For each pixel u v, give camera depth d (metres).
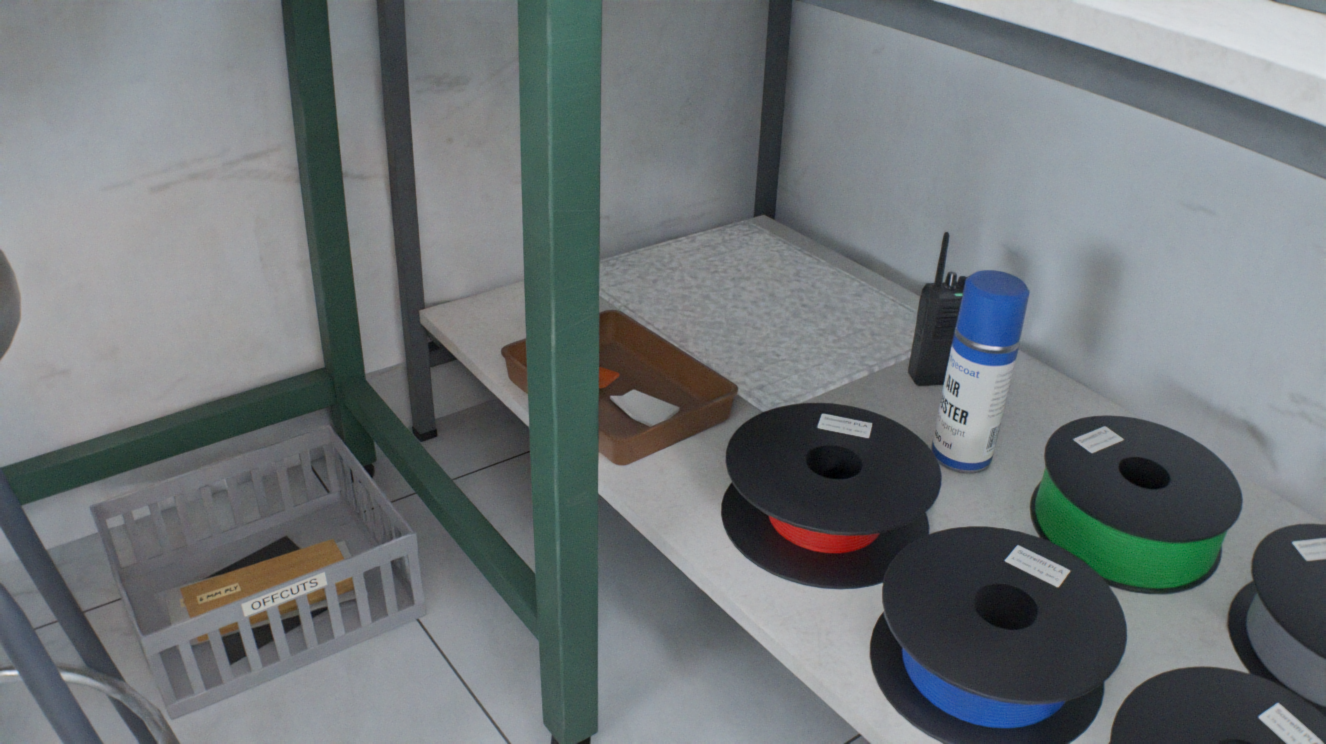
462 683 1.050
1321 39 0.419
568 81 0.641
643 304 1.339
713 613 1.149
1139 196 1.126
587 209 0.694
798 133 1.578
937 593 0.801
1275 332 1.025
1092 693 0.784
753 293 1.372
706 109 1.525
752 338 1.269
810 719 1.018
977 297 0.958
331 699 1.021
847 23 1.427
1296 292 0.993
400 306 1.366
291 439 1.210
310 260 1.194
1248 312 1.047
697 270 1.427
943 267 1.121
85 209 1.065
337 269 1.182
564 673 0.897
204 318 1.207
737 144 1.591
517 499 1.317
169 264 1.152
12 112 0.974
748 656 1.093
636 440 1.034
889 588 0.806
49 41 0.967
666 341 1.187
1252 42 0.393
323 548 1.194
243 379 1.273
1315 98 0.358
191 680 0.975
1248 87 0.381
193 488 1.155
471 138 1.319
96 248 1.091
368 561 1.050
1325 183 0.934
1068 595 0.797
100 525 1.098
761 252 1.483
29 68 0.966
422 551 1.226
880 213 1.484
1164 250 1.118
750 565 0.926
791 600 0.887
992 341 0.967
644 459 1.061
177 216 1.134
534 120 0.661
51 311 1.088
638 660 1.086
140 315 1.156
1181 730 0.671
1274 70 0.369
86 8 0.975
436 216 1.339
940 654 0.744
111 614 1.103
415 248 1.281
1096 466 0.948
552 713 0.944
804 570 0.915
